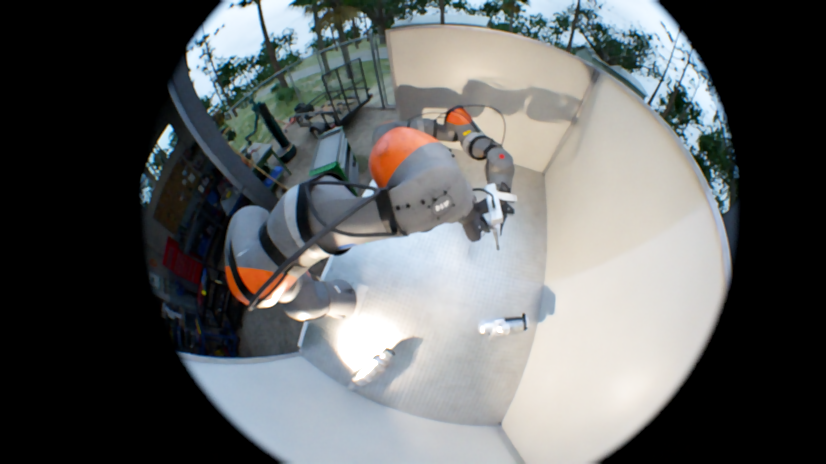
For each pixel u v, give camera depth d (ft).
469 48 2.277
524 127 3.382
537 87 2.490
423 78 3.085
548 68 2.064
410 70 2.962
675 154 0.451
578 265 1.959
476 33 1.971
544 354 1.735
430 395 1.759
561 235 2.722
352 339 2.254
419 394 1.765
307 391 1.016
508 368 1.992
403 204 0.652
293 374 1.185
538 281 2.822
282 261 0.581
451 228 3.428
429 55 2.582
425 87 3.275
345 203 0.634
